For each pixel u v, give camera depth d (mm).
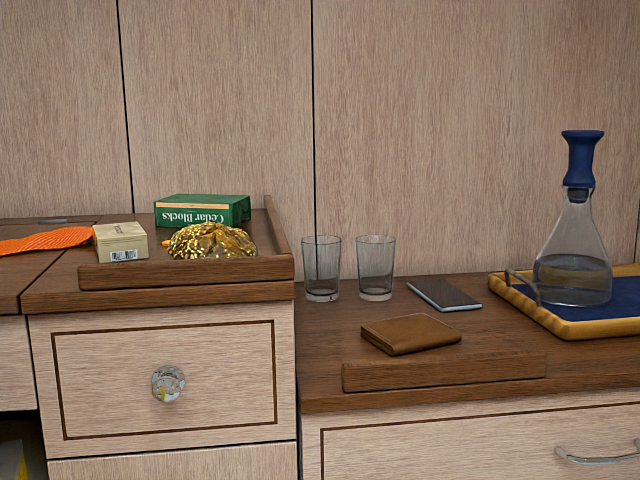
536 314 944
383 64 1112
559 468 811
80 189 1092
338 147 1134
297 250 1167
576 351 844
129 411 717
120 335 696
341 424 756
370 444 767
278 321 716
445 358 746
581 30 1144
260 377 729
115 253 782
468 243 1208
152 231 959
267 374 729
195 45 1064
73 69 1047
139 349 702
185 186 1114
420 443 776
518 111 1163
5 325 677
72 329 687
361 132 1134
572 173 979
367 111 1127
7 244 872
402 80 1122
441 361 743
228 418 735
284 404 740
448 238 1201
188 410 726
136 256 793
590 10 1138
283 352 725
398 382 741
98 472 729
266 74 1090
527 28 1131
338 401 736
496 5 1114
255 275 689
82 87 1055
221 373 721
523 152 1182
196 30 1059
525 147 1180
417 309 1017
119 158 1089
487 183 1186
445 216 1190
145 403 718
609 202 1227
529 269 1231
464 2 1106
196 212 967
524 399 781
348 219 1167
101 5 1031
